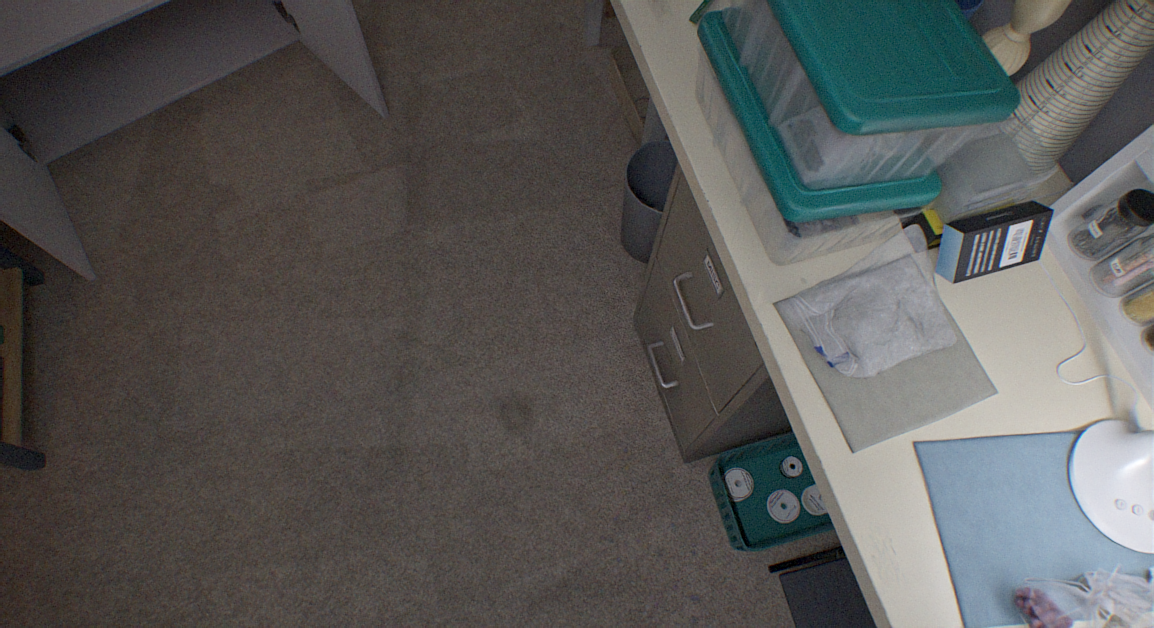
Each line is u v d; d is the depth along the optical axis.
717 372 1.144
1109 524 0.777
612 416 1.570
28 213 1.477
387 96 1.900
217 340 1.595
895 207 0.819
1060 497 0.794
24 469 1.460
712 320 1.102
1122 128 0.913
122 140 1.800
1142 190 0.832
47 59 1.871
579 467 1.520
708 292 1.086
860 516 0.777
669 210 1.172
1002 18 1.051
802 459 1.548
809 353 0.850
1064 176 0.983
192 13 1.962
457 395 1.572
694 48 1.045
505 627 1.385
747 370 1.008
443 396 1.569
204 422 1.518
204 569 1.400
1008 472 0.803
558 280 1.701
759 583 1.442
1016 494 0.793
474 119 1.884
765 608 1.423
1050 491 0.796
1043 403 0.843
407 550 1.434
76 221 1.699
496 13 2.043
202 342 1.591
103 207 1.718
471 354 1.613
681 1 1.082
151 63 1.884
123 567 1.394
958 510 0.782
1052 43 0.980
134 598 1.372
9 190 1.451
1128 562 0.769
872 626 1.316
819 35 0.706
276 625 1.366
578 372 1.608
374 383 1.573
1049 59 0.878
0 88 1.826
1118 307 0.881
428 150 1.836
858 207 0.796
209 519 1.438
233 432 1.513
